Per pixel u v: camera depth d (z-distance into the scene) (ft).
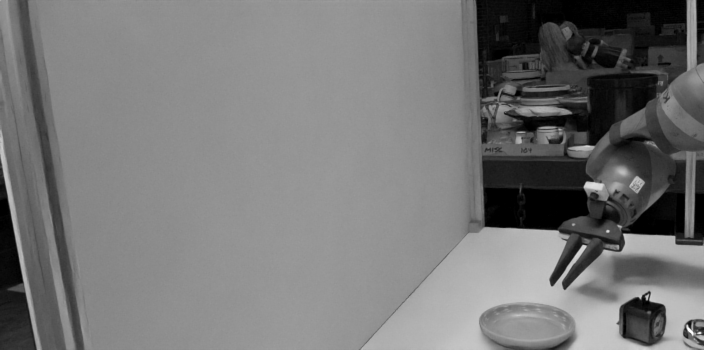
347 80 3.616
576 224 4.274
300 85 3.158
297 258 3.158
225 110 2.631
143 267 2.238
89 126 2.022
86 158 2.013
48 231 1.775
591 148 7.990
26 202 1.783
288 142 3.066
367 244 3.889
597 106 8.082
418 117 4.643
